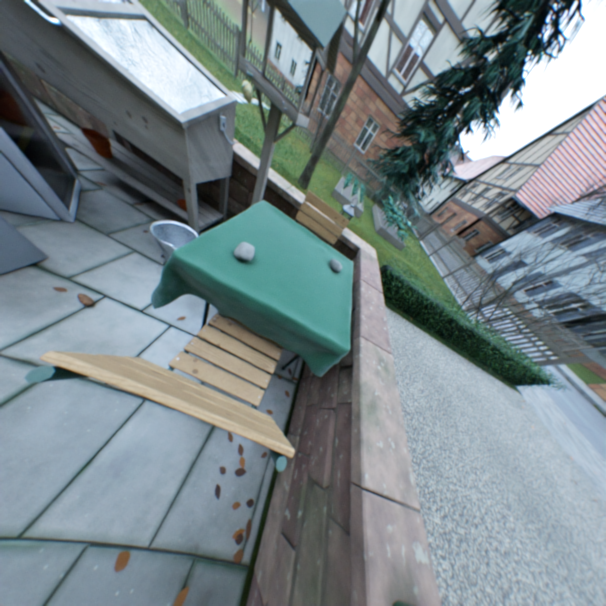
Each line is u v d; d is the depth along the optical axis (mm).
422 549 456
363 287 1126
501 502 1639
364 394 632
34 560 566
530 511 1763
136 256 1173
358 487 472
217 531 731
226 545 726
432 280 5445
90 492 647
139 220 1337
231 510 777
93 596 577
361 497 453
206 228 1654
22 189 921
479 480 1652
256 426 319
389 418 630
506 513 1597
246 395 667
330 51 815
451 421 1933
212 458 828
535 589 1350
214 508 756
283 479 837
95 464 678
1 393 675
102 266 1043
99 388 778
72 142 1221
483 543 1330
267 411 1049
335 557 471
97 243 1100
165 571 641
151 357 918
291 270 794
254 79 791
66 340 812
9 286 829
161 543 661
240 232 757
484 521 1436
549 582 1441
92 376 232
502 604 1179
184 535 691
